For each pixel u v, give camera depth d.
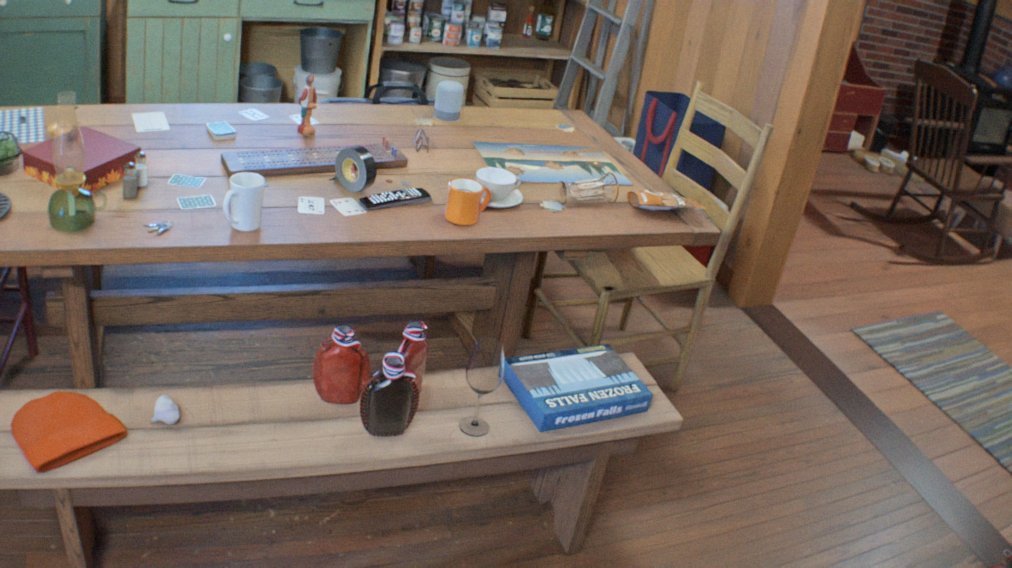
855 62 5.783
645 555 2.183
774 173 3.269
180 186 2.060
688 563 2.168
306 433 1.795
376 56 4.322
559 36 5.067
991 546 2.269
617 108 4.464
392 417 1.805
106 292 2.287
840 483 2.529
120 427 1.656
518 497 2.337
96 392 1.778
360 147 2.146
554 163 2.542
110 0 4.110
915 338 3.444
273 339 2.837
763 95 3.339
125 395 1.790
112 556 1.885
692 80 3.812
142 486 1.630
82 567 1.668
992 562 2.201
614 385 2.025
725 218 2.659
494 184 2.182
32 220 1.795
